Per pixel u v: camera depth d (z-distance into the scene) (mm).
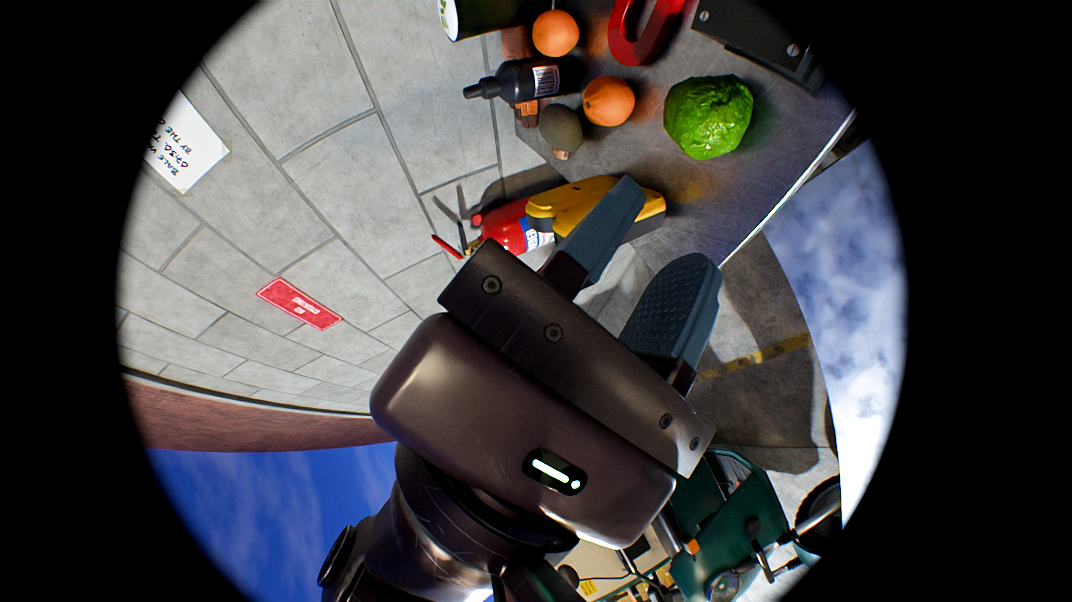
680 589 519
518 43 258
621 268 1620
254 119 222
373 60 259
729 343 1016
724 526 591
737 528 566
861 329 115
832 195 113
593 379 55
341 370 1027
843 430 138
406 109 359
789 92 72
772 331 748
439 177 522
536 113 361
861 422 115
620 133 239
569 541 60
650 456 58
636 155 237
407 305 878
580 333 55
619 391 56
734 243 175
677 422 57
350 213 479
